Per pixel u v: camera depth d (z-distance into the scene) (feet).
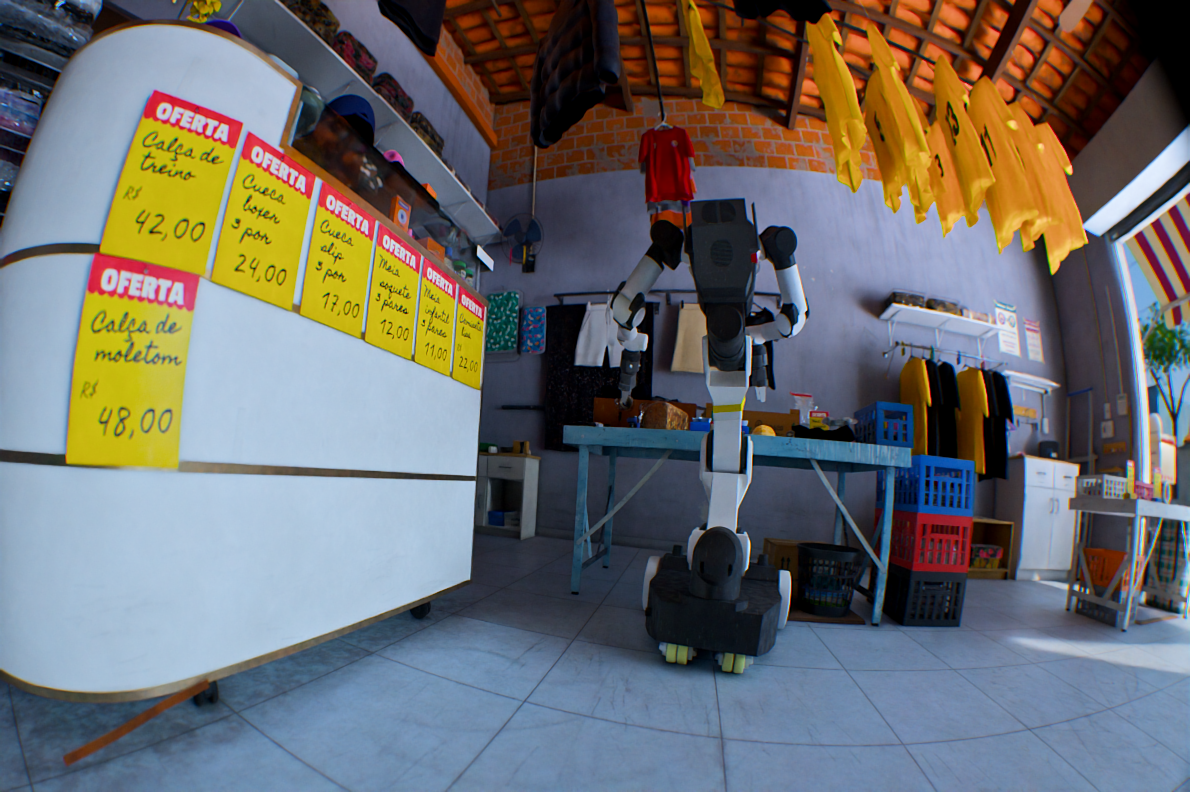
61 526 1.374
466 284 4.665
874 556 4.369
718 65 8.699
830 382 9.052
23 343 1.196
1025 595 4.283
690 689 3.234
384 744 2.332
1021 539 5.428
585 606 5.644
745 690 3.129
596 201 11.615
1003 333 6.395
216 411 2.114
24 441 1.235
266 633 2.497
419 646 3.926
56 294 1.273
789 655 3.774
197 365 1.964
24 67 0.997
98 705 1.770
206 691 2.191
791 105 8.209
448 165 9.306
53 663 1.303
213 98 1.674
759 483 9.867
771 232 4.025
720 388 4.589
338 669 3.215
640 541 11.087
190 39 1.433
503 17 8.982
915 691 2.505
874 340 8.462
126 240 1.472
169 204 1.626
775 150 9.333
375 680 3.138
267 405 2.460
